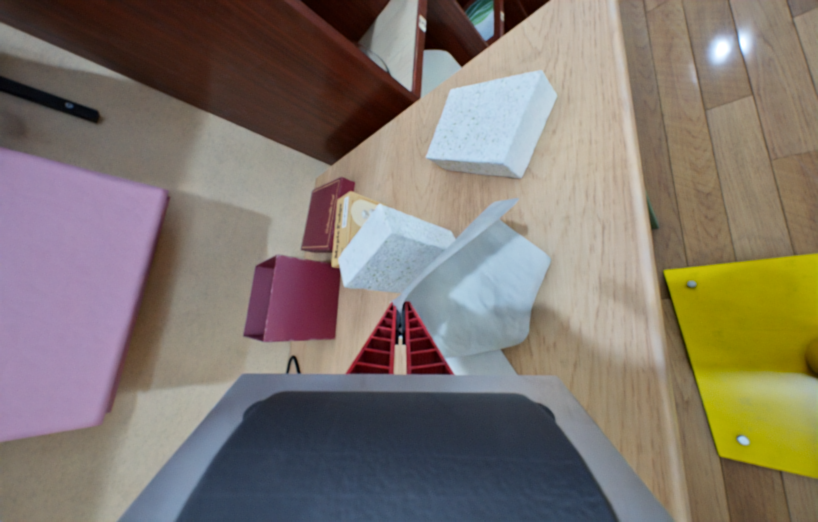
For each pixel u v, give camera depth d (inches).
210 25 14.80
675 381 29.30
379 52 25.58
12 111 15.47
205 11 14.07
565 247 8.51
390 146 17.79
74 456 15.57
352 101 19.71
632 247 7.25
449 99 11.83
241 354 21.81
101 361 13.62
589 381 7.38
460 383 2.60
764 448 24.15
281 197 25.48
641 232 7.18
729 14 31.75
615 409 6.87
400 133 17.17
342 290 18.90
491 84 10.15
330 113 21.14
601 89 8.62
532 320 8.83
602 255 7.73
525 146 9.52
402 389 2.51
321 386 2.54
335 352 17.97
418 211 14.31
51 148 16.29
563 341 8.04
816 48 26.55
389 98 19.17
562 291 8.33
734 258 27.87
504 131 9.29
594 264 7.83
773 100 27.97
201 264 20.69
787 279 24.96
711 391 27.03
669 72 34.97
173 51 16.58
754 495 24.33
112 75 18.49
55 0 14.04
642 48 37.80
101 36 15.90
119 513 16.48
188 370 19.45
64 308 13.02
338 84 18.24
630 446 6.53
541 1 41.42
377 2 26.47
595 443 2.01
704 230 29.87
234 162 23.07
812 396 22.91
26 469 14.45
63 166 13.51
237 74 17.99
